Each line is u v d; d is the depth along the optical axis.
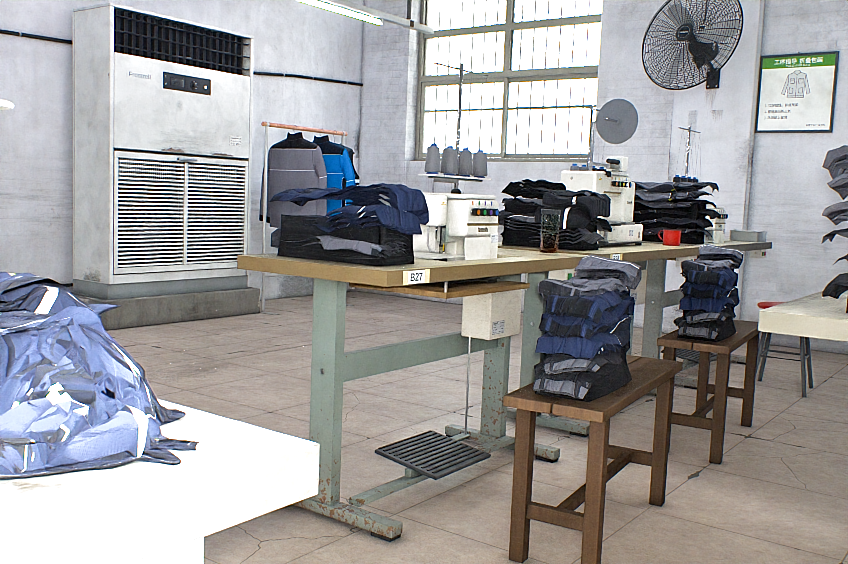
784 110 5.806
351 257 2.277
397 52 7.744
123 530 0.504
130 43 5.513
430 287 2.616
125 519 0.505
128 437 0.556
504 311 2.947
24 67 5.405
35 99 5.482
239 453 0.606
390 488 2.539
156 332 5.443
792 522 2.569
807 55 5.696
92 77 5.456
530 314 3.526
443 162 3.138
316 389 2.435
